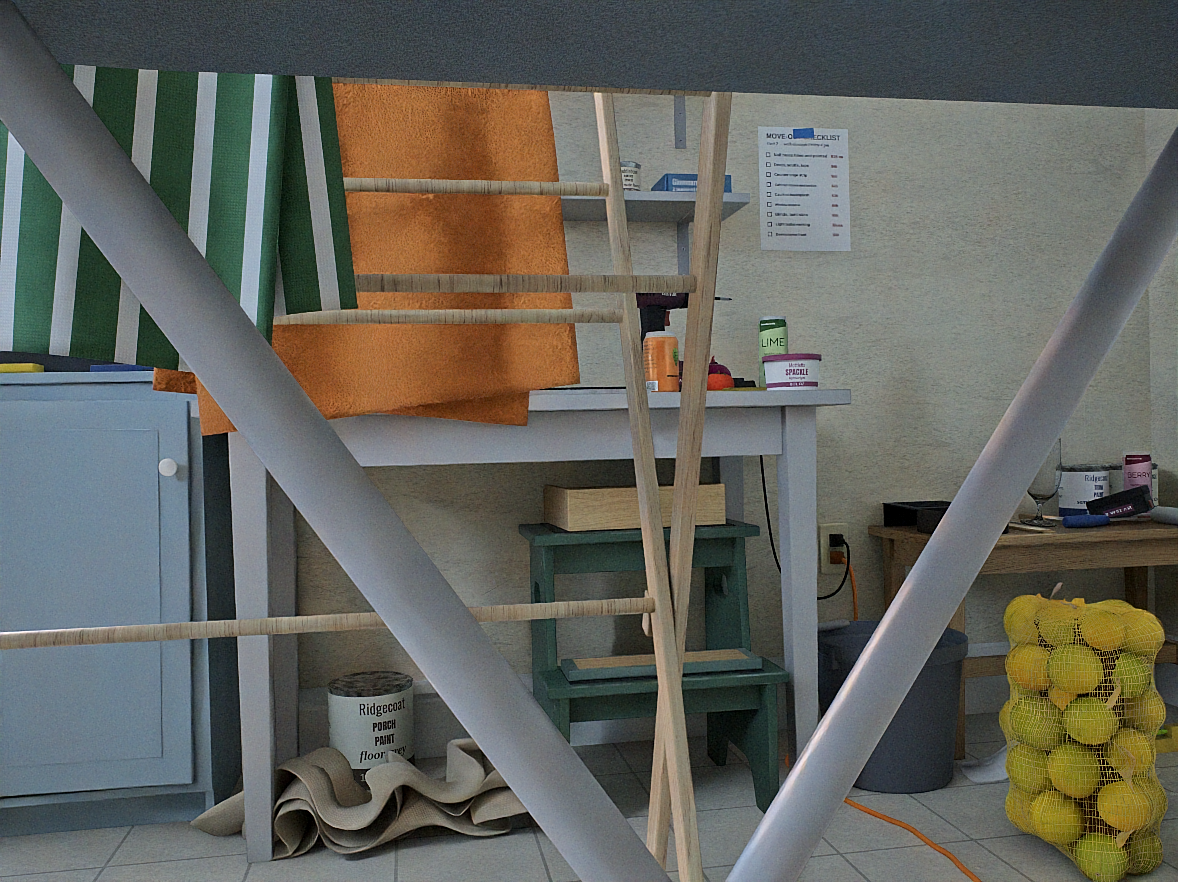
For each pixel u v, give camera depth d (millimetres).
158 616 1721
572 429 1719
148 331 587
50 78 277
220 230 600
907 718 1835
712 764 2046
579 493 1822
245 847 1682
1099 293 403
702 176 730
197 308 282
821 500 2310
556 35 457
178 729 1730
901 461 2345
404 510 2142
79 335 567
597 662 1749
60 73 282
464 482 2165
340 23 438
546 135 1011
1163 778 1900
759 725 1780
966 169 2372
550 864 1584
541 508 2195
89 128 279
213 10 422
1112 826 1464
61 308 564
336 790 1687
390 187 950
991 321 2385
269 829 1622
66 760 1696
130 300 583
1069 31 468
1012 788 1646
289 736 2005
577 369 1006
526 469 2189
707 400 1695
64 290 565
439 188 958
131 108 585
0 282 567
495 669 300
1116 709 1461
